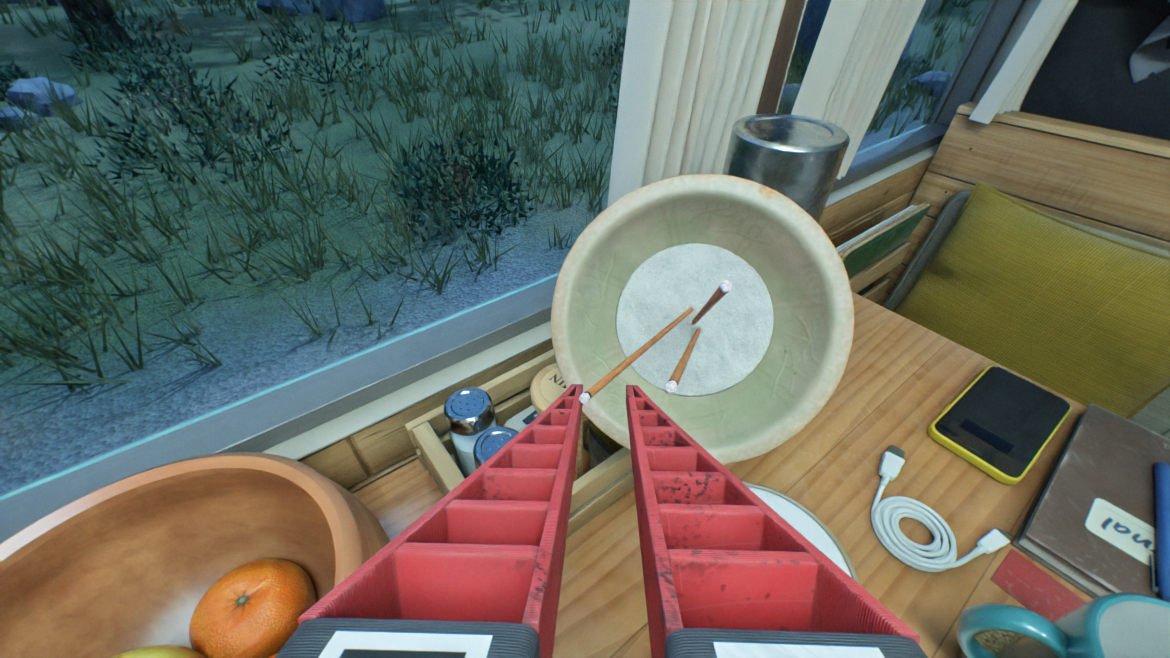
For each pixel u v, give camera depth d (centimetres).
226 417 34.5
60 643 25.5
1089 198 70.5
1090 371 65.1
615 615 31.9
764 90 44.2
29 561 23.4
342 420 36.6
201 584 30.1
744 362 24.2
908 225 74.9
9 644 23.8
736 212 21.3
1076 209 72.1
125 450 32.2
